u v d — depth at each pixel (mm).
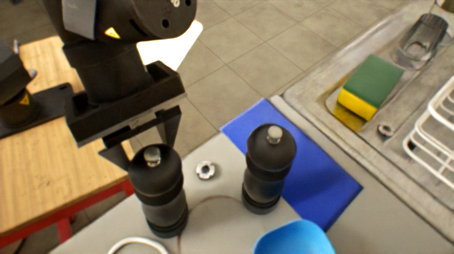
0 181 504
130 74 270
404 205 471
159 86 278
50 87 624
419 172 516
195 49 1975
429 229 449
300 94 606
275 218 449
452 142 558
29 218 469
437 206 473
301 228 418
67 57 259
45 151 542
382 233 442
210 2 2321
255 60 1937
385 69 602
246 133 537
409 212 464
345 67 662
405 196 479
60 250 408
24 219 468
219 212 450
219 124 1611
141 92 272
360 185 485
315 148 524
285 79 1843
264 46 2027
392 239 438
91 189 503
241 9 2282
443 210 469
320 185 482
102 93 266
